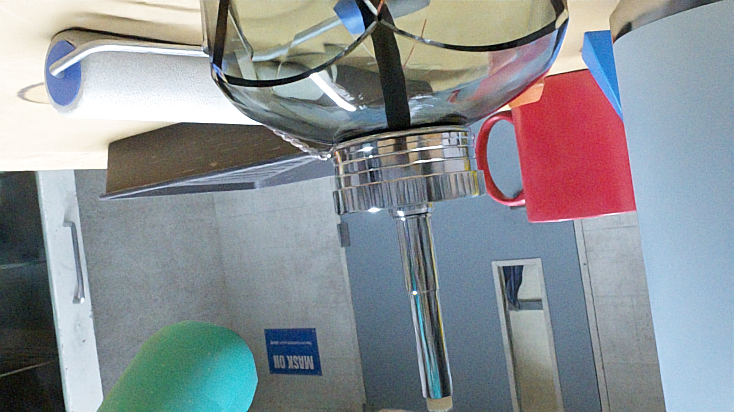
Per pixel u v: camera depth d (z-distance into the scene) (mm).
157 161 407
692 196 213
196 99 230
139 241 2649
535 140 423
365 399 2611
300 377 2800
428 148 118
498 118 477
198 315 2858
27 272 1917
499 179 2249
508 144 2224
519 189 2211
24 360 1954
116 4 187
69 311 1736
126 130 400
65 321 1722
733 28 202
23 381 1964
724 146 205
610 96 328
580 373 2131
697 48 208
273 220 2835
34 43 211
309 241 2730
